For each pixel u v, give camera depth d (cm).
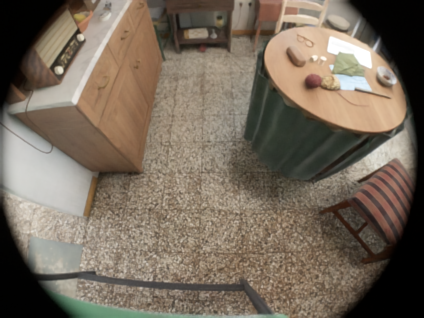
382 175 97.3
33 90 76.2
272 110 103.5
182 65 217.1
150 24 162.8
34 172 93.7
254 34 240.2
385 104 84.8
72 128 91.5
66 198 119.0
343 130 80.0
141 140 149.6
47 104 71.2
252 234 131.0
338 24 188.3
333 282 112.3
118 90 111.4
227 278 119.0
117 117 111.2
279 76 95.3
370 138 83.1
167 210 141.8
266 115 110.2
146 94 159.2
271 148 127.2
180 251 128.2
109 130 102.2
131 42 126.1
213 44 233.8
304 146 105.4
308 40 104.2
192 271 122.1
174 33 202.2
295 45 107.8
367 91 87.3
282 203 139.6
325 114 82.9
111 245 131.5
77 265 125.1
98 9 111.0
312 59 98.4
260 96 110.5
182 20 225.4
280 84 92.6
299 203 138.8
